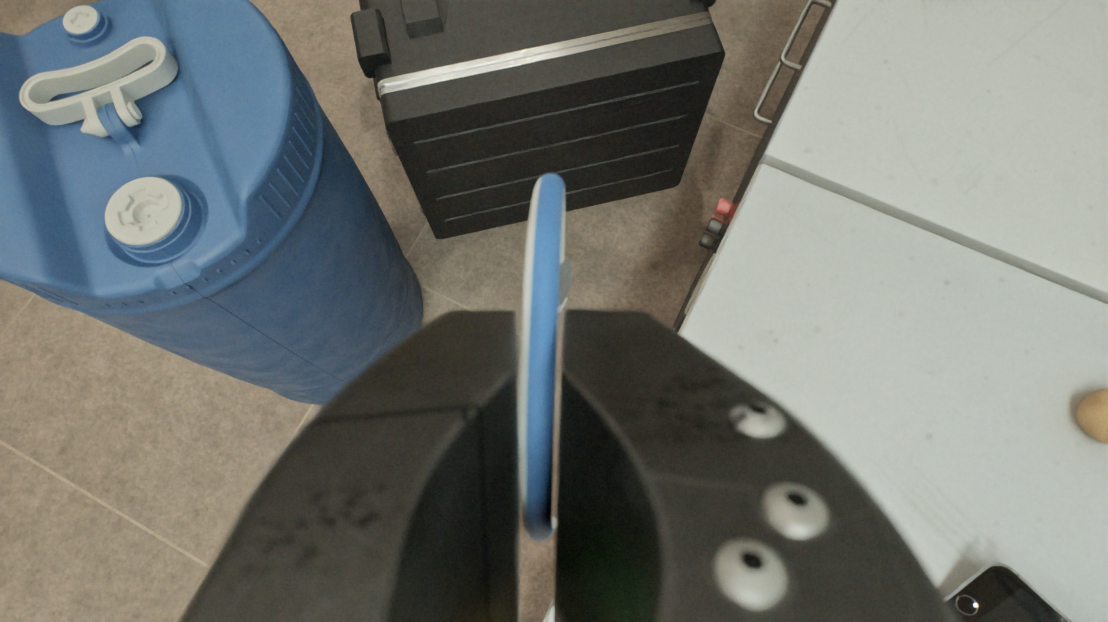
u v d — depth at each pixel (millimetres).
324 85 1399
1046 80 520
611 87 943
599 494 84
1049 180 493
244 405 1185
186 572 1098
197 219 612
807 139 508
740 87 1374
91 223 610
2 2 1486
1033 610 368
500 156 1042
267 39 628
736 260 478
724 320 464
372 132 1360
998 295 465
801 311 465
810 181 510
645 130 1067
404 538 60
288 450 71
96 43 669
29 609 1087
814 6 1435
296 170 632
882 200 491
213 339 733
